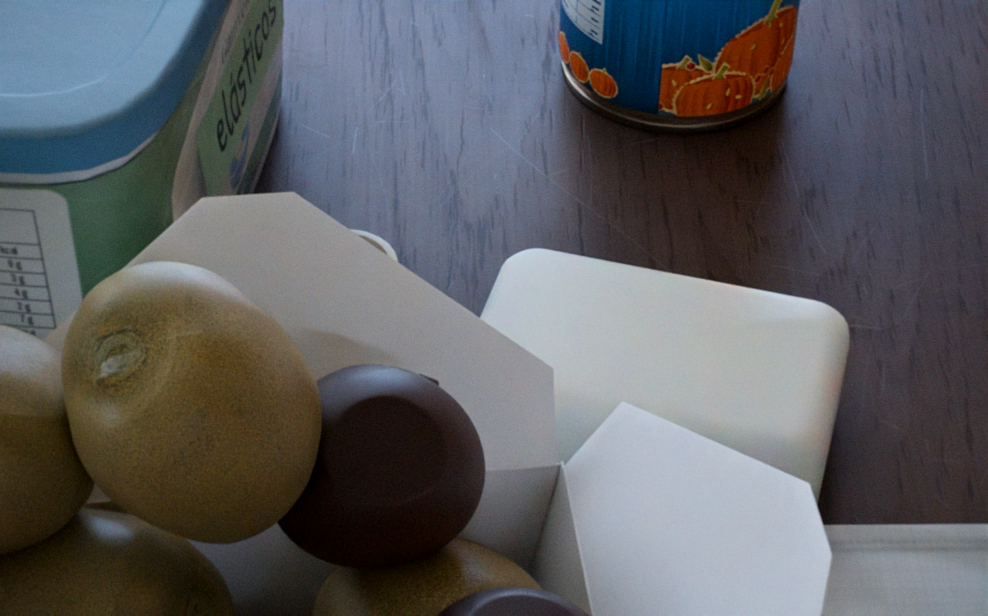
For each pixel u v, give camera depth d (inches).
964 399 20.05
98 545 13.74
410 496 13.93
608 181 22.61
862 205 22.35
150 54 17.21
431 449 14.05
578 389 18.26
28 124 16.44
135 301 12.73
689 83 22.73
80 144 16.49
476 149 23.01
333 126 23.30
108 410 12.50
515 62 24.33
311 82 23.95
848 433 19.67
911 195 22.50
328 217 15.47
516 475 15.73
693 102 22.92
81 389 12.72
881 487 19.13
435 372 15.60
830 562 12.56
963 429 19.74
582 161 22.87
